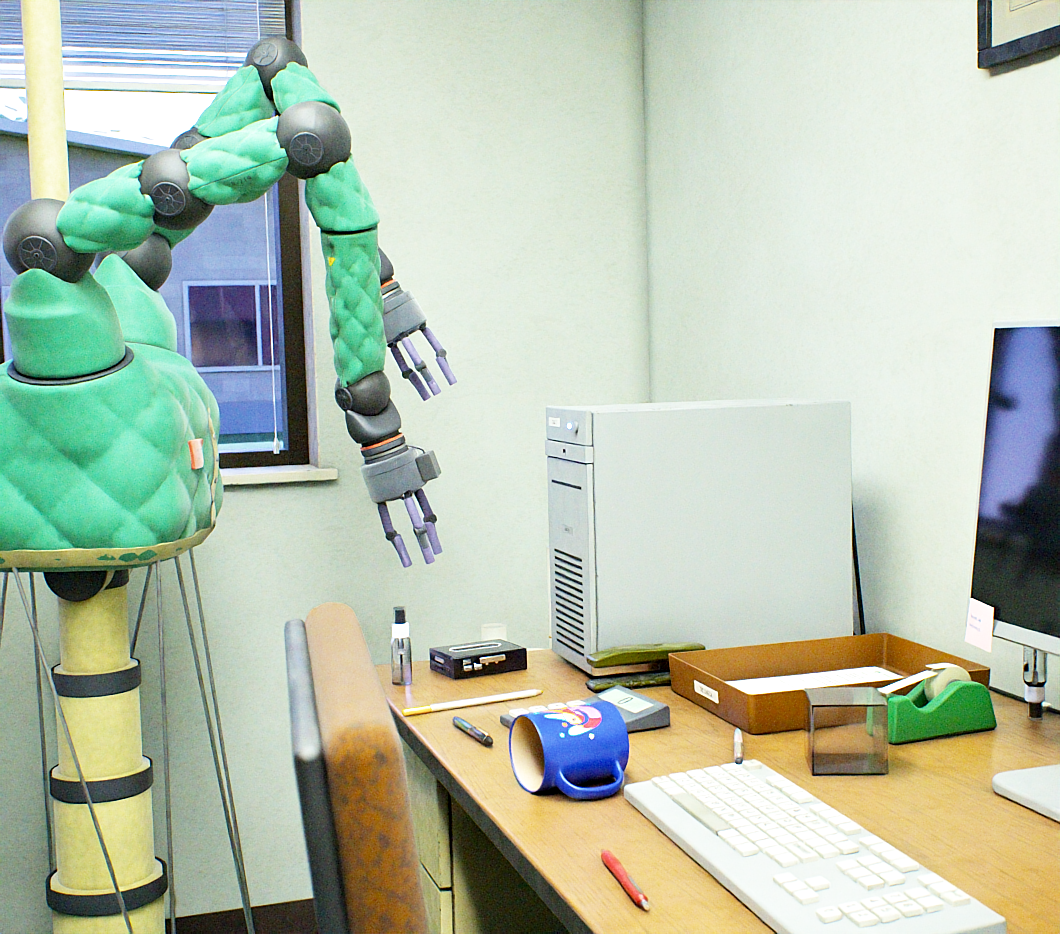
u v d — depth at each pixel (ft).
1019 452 5.181
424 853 5.963
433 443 9.696
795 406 6.767
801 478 6.803
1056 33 5.743
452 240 9.639
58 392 6.296
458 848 5.736
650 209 9.970
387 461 6.552
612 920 3.836
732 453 6.683
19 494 6.441
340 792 2.587
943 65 6.587
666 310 9.792
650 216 9.976
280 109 7.492
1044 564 5.015
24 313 6.235
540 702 6.195
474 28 9.585
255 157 6.044
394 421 6.642
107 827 6.933
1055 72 5.850
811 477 6.819
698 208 9.214
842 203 7.504
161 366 6.873
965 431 6.568
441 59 9.530
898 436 7.105
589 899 3.985
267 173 6.072
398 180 9.498
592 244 9.946
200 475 6.953
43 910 9.122
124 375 6.423
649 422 6.544
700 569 6.674
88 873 6.937
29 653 8.988
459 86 9.580
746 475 6.713
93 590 6.820
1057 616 4.935
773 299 8.295
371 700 2.774
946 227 6.629
